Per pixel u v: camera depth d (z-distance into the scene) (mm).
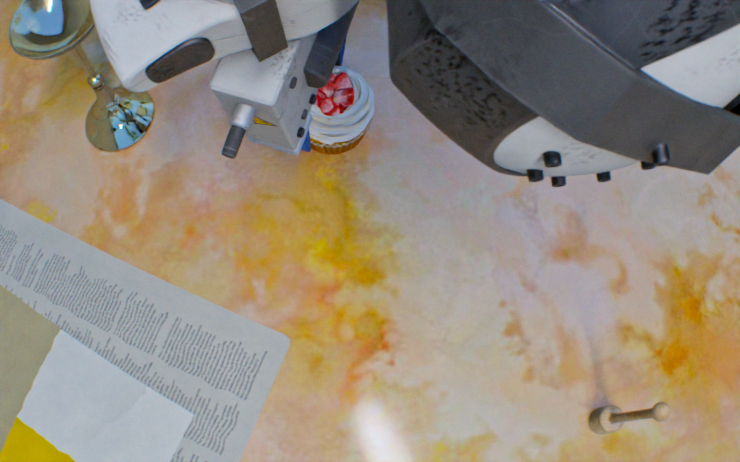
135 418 418
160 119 499
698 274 461
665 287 457
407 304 451
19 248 459
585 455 414
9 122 500
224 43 242
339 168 486
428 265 461
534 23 109
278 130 323
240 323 444
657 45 103
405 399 428
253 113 293
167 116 500
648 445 416
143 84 245
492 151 146
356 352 439
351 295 453
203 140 493
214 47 243
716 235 473
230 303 449
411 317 448
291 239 466
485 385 432
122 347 435
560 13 107
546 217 475
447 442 418
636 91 111
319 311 448
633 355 439
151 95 507
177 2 225
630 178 488
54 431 411
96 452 408
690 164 142
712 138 133
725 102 128
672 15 98
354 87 458
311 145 476
